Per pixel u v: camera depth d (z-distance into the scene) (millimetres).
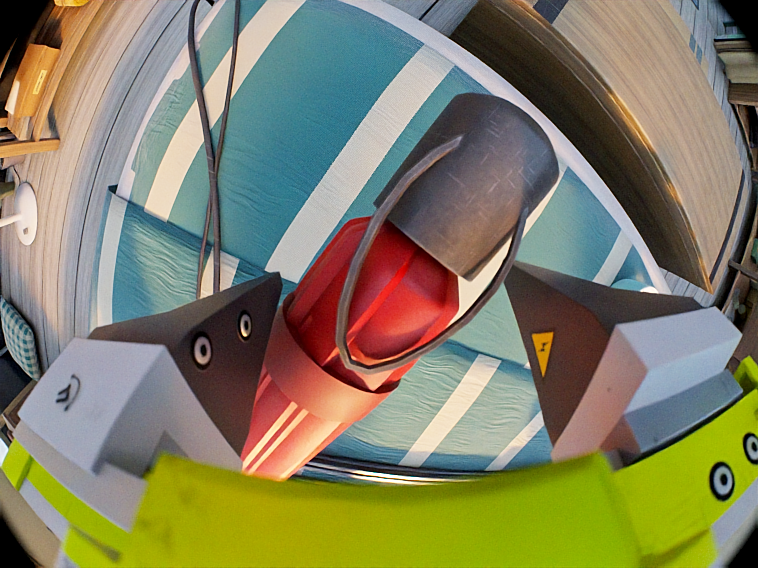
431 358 339
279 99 233
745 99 475
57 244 723
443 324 100
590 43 298
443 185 78
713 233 445
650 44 280
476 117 73
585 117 474
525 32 353
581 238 304
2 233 615
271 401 101
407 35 218
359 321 86
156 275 277
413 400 360
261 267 289
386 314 88
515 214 82
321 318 91
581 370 51
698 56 558
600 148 535
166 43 553
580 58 322
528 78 493
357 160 261
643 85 320
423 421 376
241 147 246
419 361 339
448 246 82
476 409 377
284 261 289
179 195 254
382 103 243
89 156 640
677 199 418
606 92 351
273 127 242
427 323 89
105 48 485
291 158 255
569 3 268
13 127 362
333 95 236
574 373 54
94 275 269
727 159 368
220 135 234
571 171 275
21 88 259
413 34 220
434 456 407
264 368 105
